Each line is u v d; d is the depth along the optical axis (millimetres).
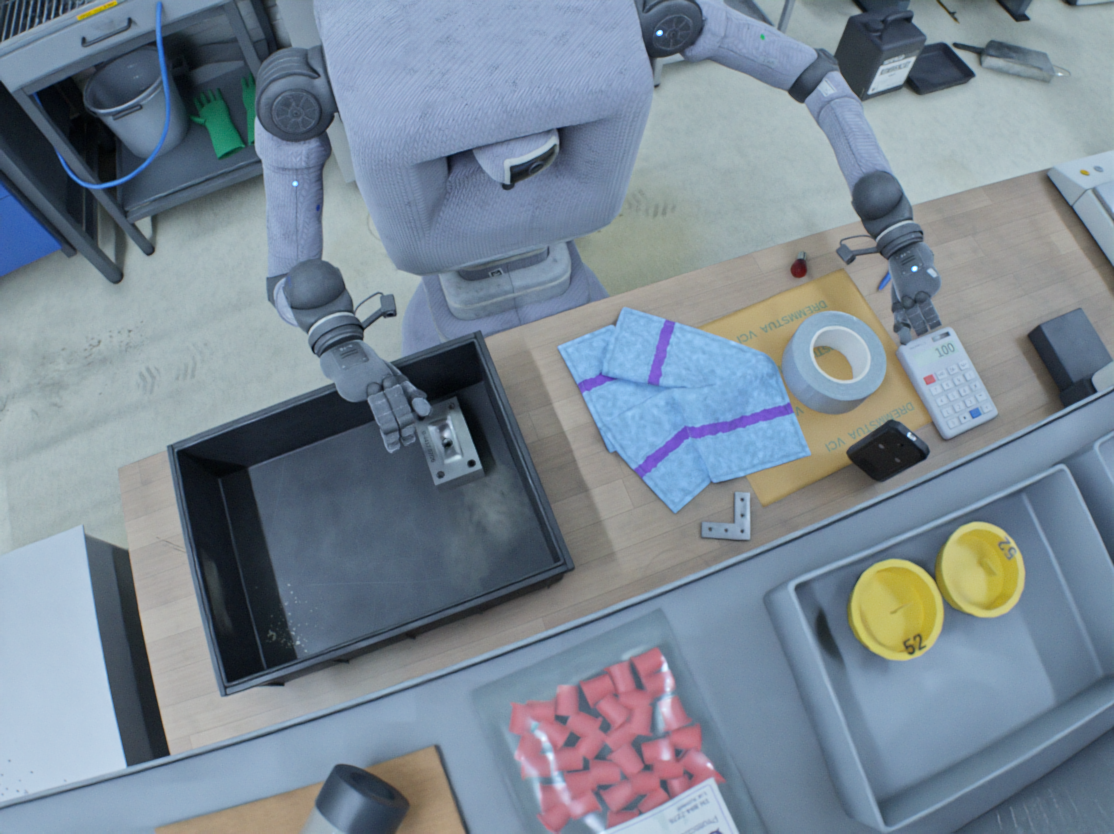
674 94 2277
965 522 410
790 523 859
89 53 1364
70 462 1807
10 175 1494
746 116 2243
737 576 403
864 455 846
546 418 910
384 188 873
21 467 1800
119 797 352
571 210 1086
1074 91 2366
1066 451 429
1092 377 851
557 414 912
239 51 2111
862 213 911
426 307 1765
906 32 2066
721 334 953
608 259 2030
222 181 1924
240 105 2018
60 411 1864
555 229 1135
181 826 344
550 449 895
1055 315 971
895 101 2290
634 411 891
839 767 343
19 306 1999
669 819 333
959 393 905
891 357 942
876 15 2093
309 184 922
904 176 2161
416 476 878
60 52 1323
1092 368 894
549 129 852
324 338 761
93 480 1788
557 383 928
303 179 910
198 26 2024
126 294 2005
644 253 2038
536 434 902
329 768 364
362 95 784
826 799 357
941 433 895
